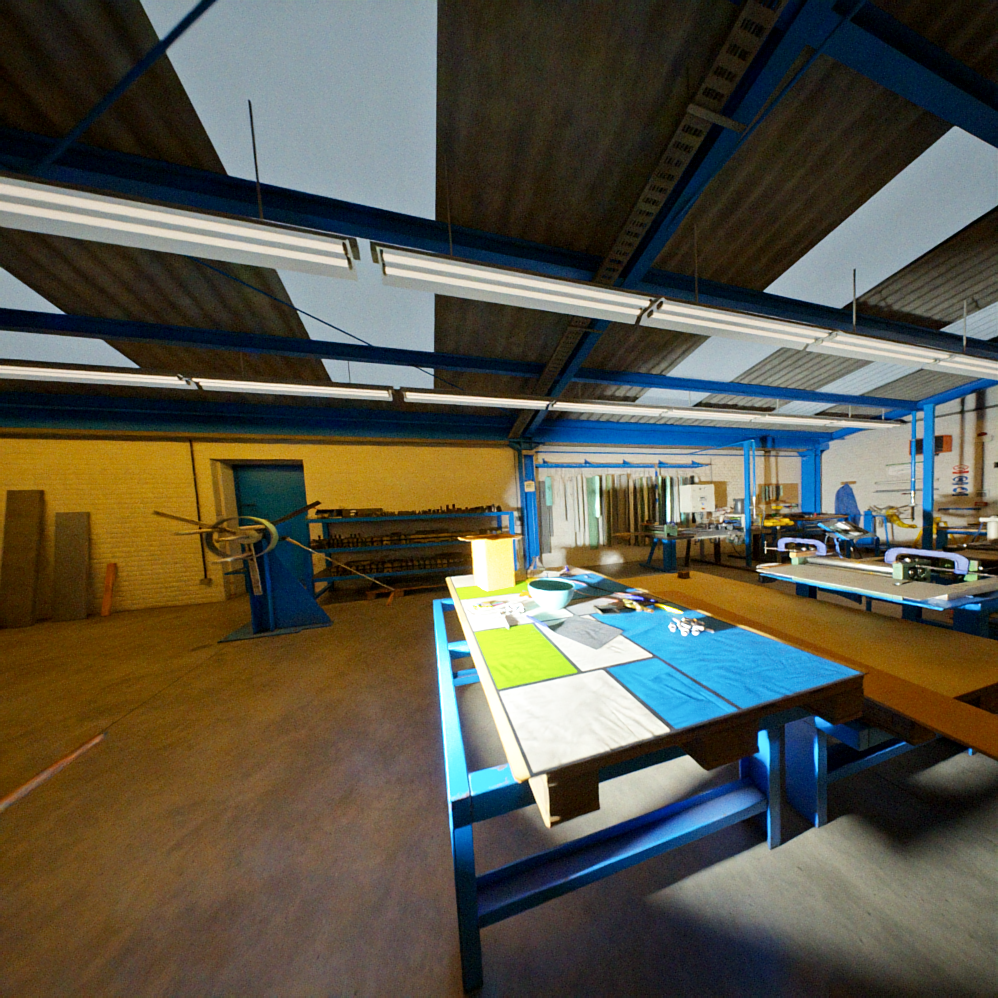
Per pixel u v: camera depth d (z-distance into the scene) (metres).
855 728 0.772
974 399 4.200
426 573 3.629
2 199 0.999
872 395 4.182
